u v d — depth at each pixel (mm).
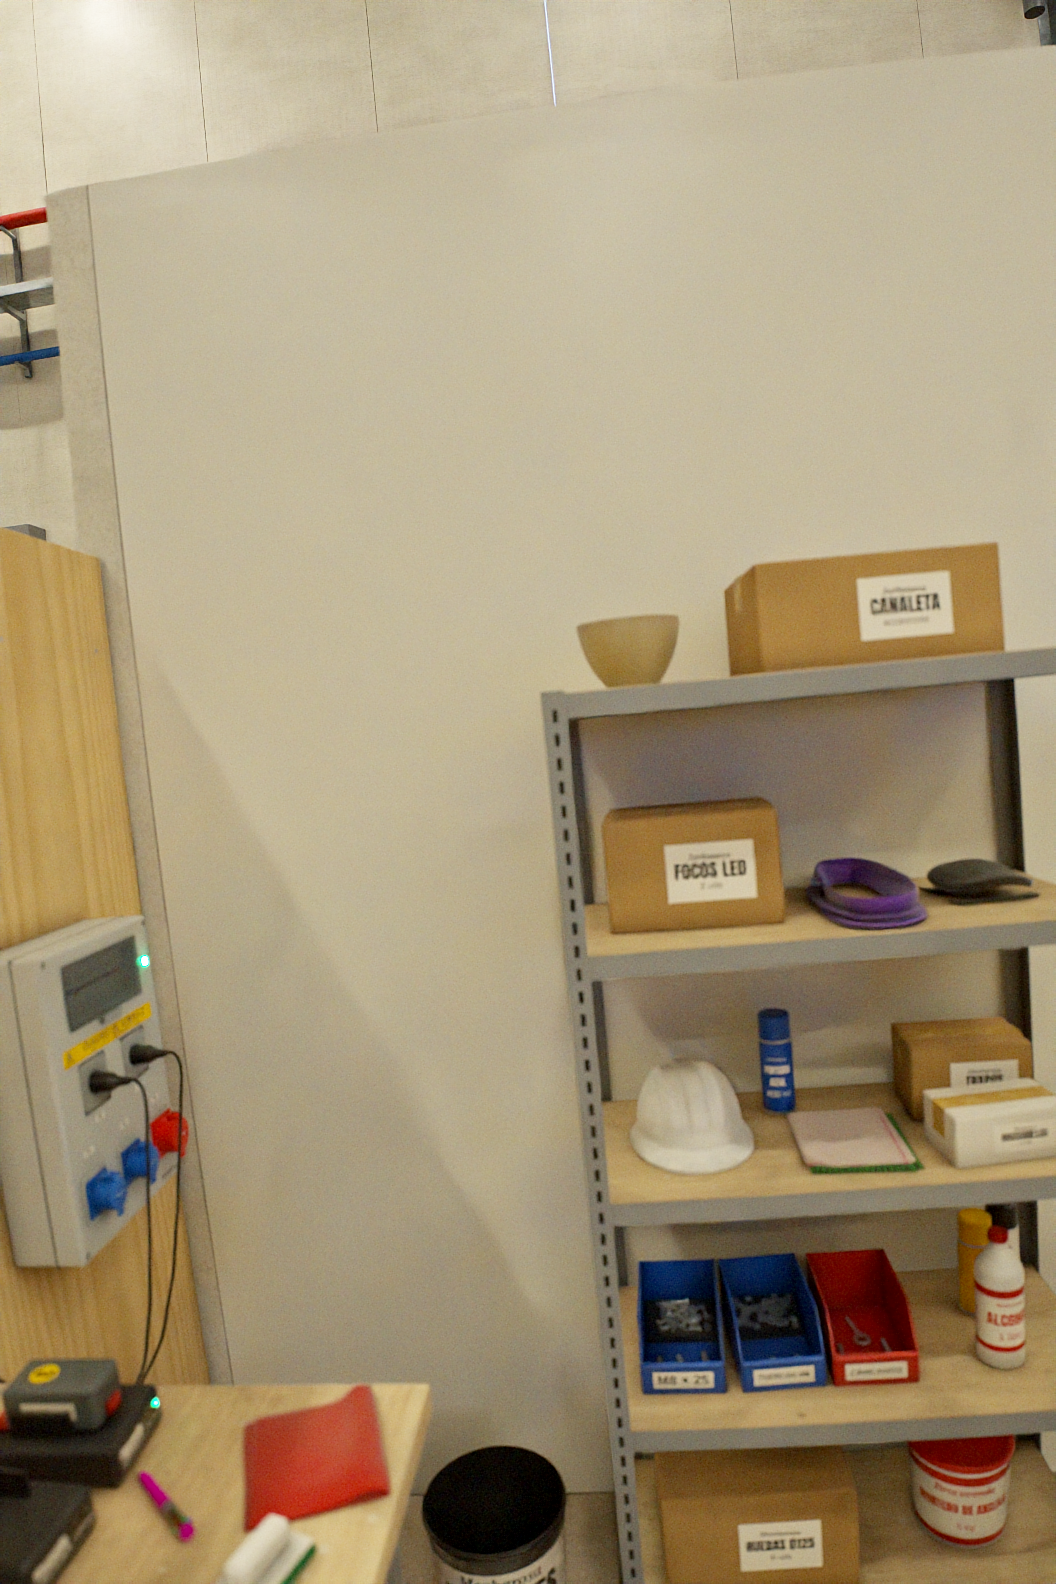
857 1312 1862
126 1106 1697
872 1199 1535
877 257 1839
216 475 1993
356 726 2011
